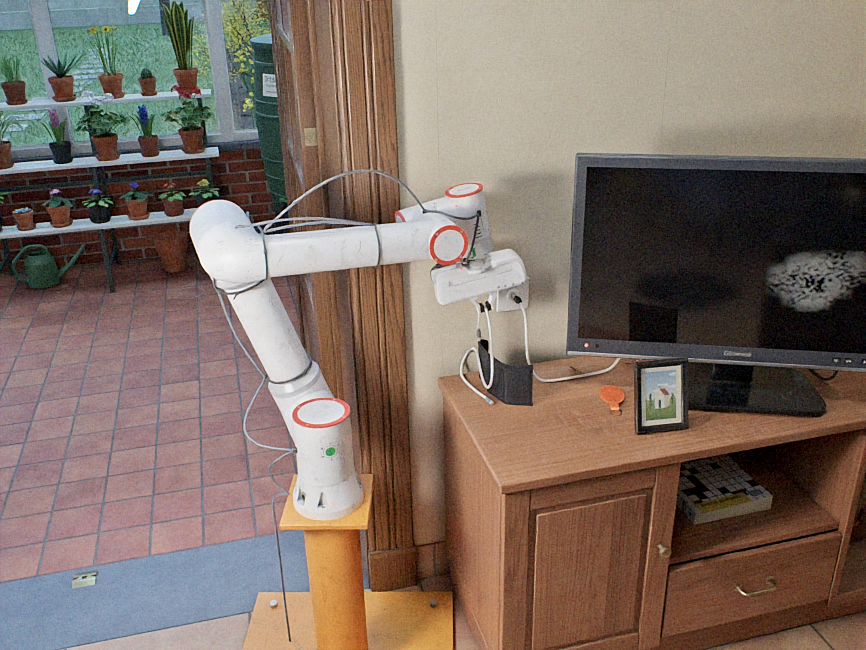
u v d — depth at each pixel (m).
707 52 1.883
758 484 2.036
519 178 1.887
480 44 1.745
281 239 1.510
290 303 4.028
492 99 1.799
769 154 2.030
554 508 1.695
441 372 2.037
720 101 1.940
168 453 2.865
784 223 1.723
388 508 2.141
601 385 1.957
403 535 2.180
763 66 1.932
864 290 1.751
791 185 1.689
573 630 1.843
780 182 1.691
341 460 1.692
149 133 4.138
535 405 1.881
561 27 1.775
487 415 1.846
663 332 1.868
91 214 4.076
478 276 1.804
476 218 1.724
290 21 1.930
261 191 4.665
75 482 2.721
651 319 1.860
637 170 1.731
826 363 1.831
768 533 1.926
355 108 1.716
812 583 1.990
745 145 2.003
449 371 2.041
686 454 1.703
